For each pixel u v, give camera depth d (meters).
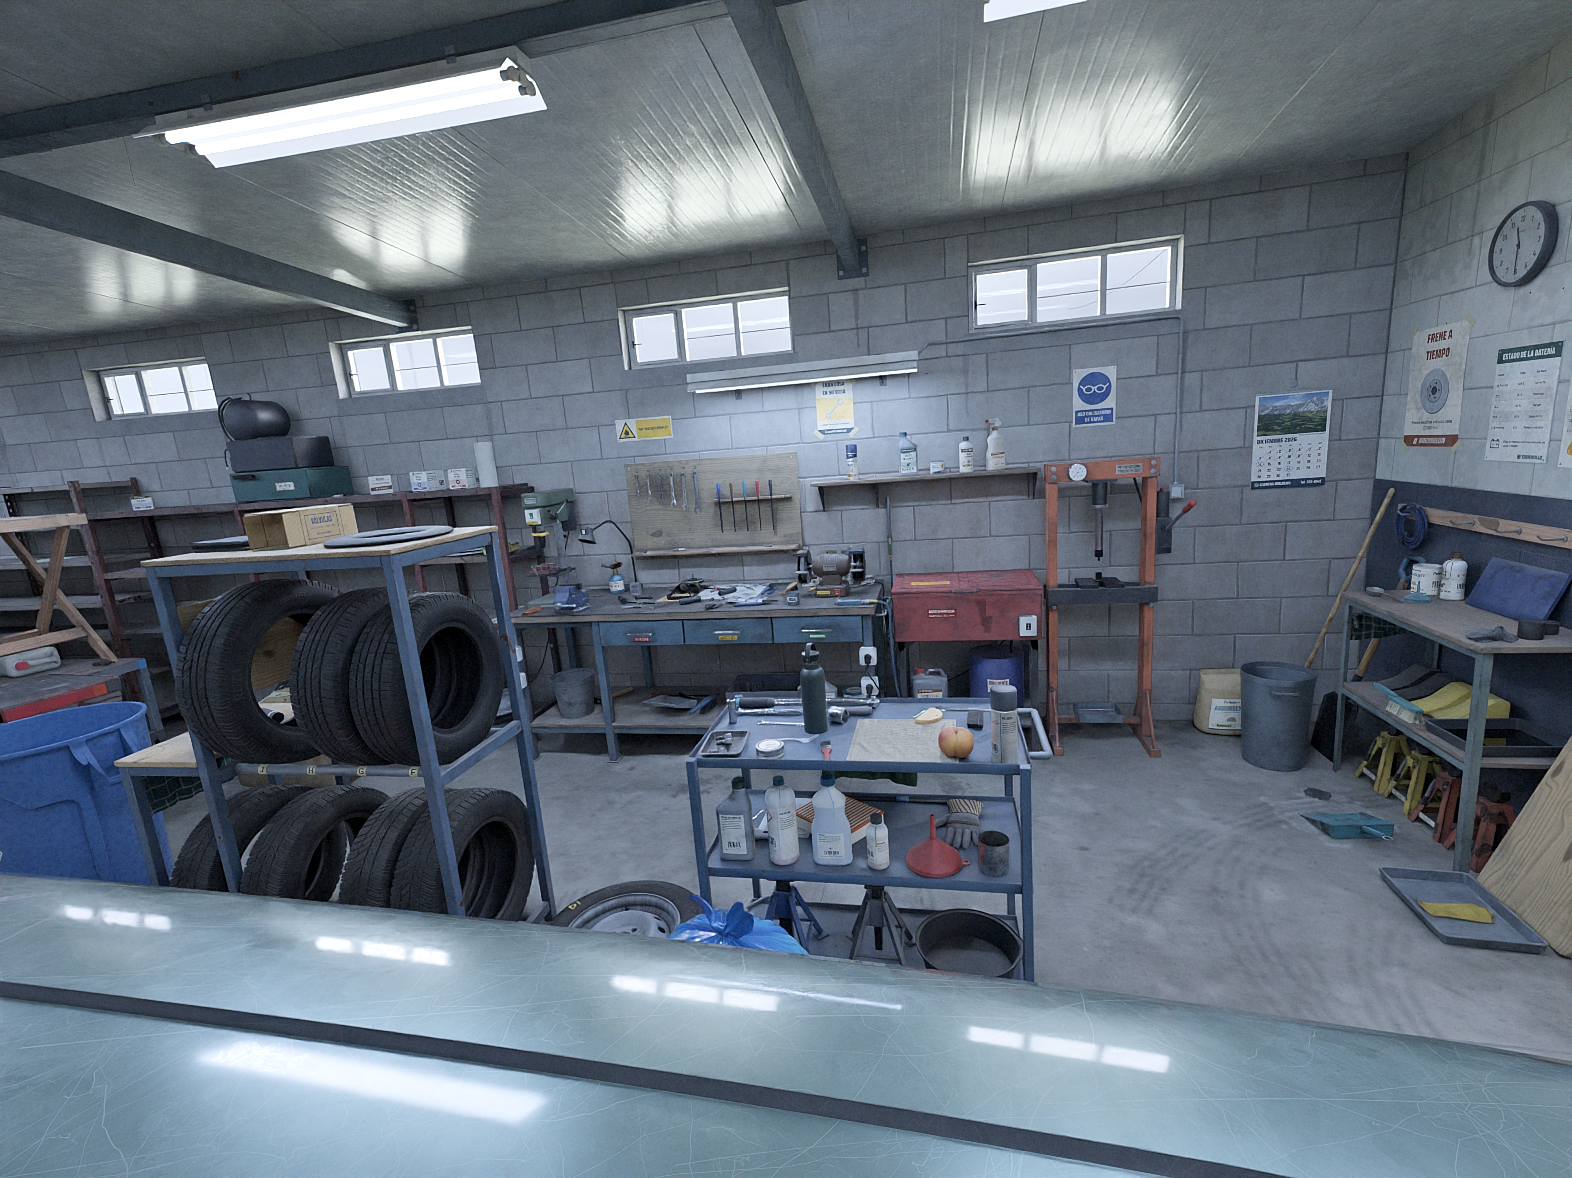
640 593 4.381
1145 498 3.616
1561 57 2.571
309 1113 0.281
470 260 3.932
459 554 4.361
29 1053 0.318
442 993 0.356
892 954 2.261
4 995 0.358
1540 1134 0.280
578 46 2.071
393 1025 0.331
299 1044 0.320
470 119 2.259
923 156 3.033
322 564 2.056
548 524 4.224
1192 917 2.519
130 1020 0.338
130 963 0.386
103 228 2.906
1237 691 3.813
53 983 0.368
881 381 4.029
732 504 4.297
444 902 2.251
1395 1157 0.265
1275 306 3.583
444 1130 0.272
